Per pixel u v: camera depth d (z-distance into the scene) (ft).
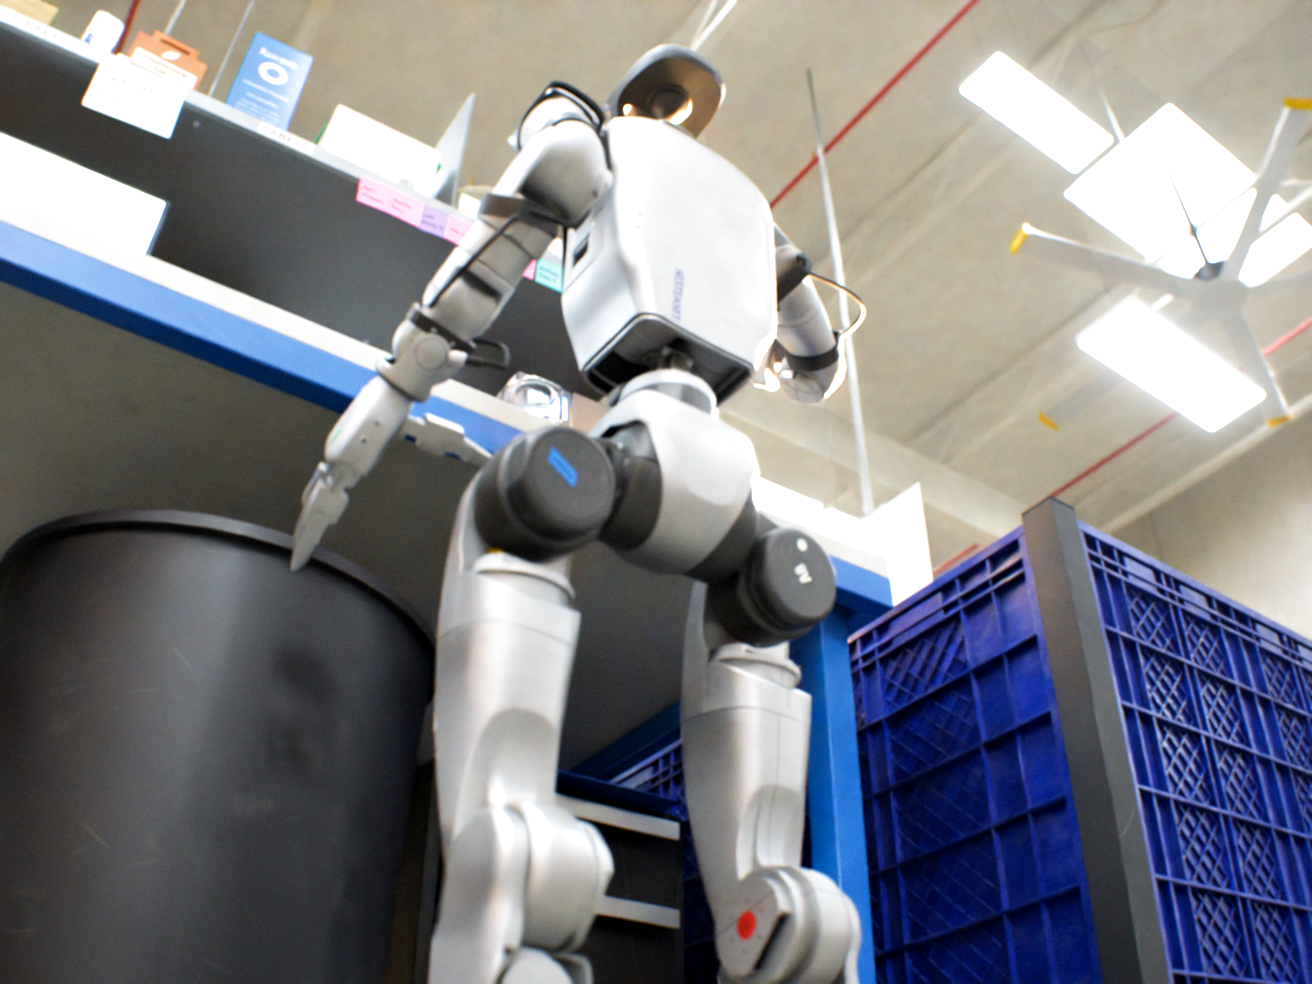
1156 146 32.432
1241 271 27.217
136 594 3.420
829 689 4.610
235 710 3.330
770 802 3.007
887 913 4.728
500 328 7.694
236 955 3.000
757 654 3.204
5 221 3.307
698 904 5.865
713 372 3.590
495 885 2.266
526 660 2.711
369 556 4.782
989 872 4.366
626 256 3.425
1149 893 3.796
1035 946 4.049
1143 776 4.210
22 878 2.926
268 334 3.687
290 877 3.218
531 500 2.847
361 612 3.794
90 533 3.559
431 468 4.305
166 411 4.035
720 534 3.163
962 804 4.617
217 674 3.355
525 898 2.275
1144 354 19.526
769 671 3.205
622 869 4.684
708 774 3.098
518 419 4.148
